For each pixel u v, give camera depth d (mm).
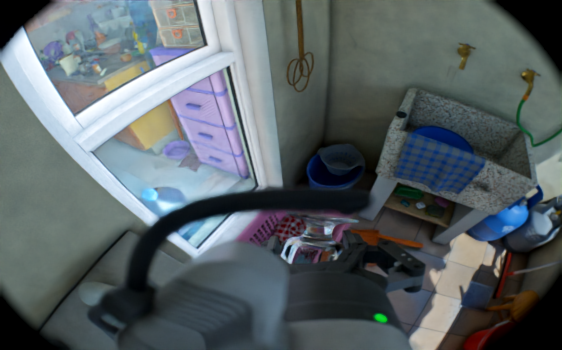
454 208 1242
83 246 497
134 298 61
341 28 972
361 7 825
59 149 371
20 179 315
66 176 406
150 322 61
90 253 522
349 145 1525
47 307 407
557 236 902
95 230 518
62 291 454
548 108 688
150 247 60
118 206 559
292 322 78
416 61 940
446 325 947
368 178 1694
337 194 58
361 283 108
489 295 1010
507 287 1012
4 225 298
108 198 523
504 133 922
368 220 1480
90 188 469
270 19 654
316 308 85
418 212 1252
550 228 869
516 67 662
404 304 1093
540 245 955
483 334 735
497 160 1039
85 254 508
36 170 341
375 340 63
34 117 299
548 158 860
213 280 56
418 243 1282
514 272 981
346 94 1310
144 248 60
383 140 1456
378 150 1545
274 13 649
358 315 79
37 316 371
